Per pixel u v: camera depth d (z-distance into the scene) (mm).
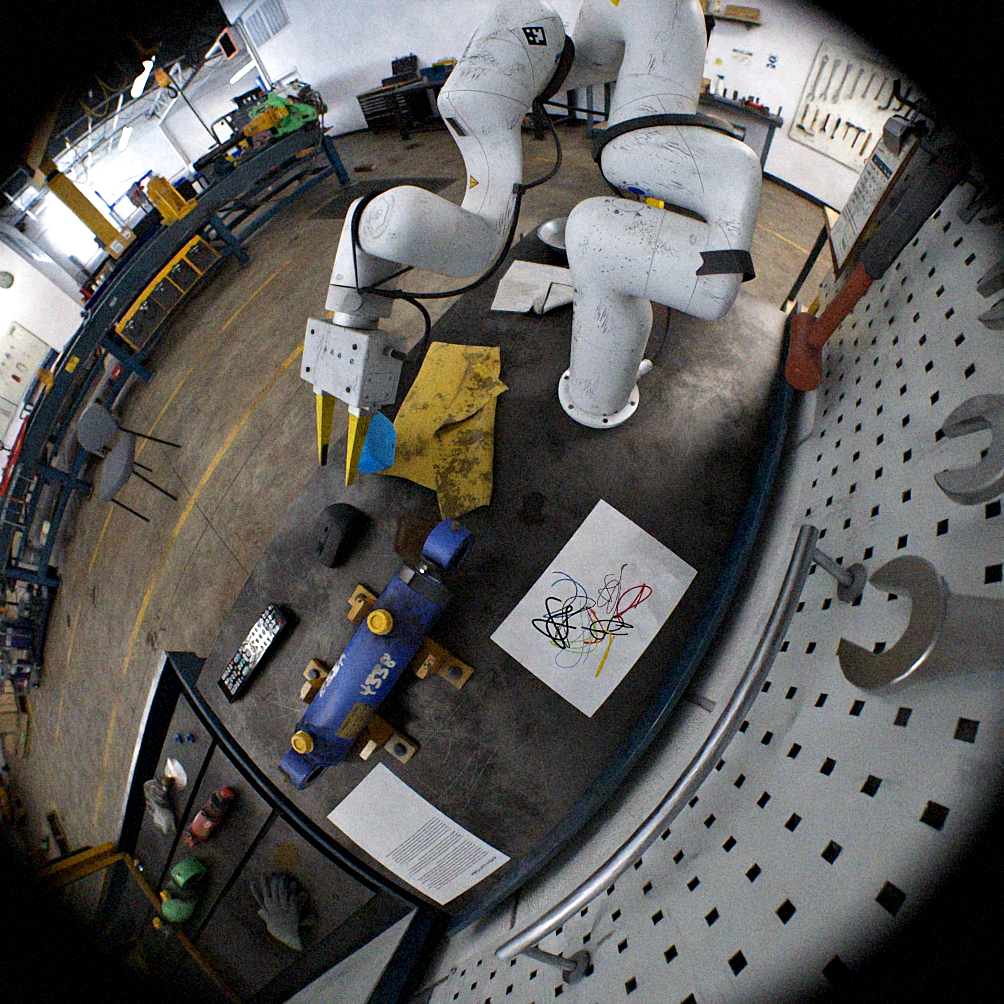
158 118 3813
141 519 1814
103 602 1685
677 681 352
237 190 2028
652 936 96
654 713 352
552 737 391
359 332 319
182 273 2042
